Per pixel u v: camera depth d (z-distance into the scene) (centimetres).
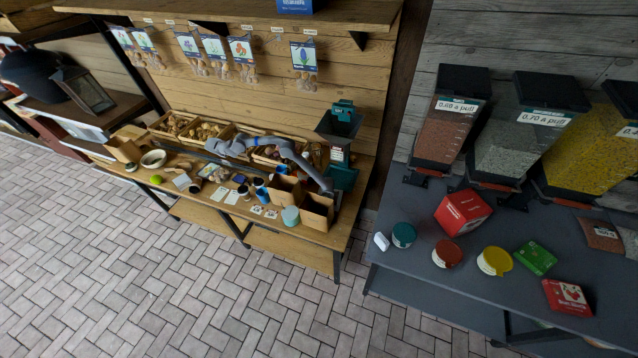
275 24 87.2
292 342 161.8
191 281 193.3
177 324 173.4
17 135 326.3
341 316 170.2
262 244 189.7
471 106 79.5
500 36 86.8
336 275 165.8
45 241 227.1
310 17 83.8
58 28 141.6
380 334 161.7
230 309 177.8
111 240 223.5
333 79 125.2
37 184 279.7
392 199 134.7
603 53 80.0
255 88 150.7
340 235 122.0
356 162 155.9
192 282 192.7
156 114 218.6
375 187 183.1
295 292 183.4
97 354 164.2
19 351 168.2
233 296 183.7
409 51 103.6
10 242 228.8
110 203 254.1
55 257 215.9
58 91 192.9
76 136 238.4
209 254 207.9
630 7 70.6
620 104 68.8
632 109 65.1
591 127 77.7
